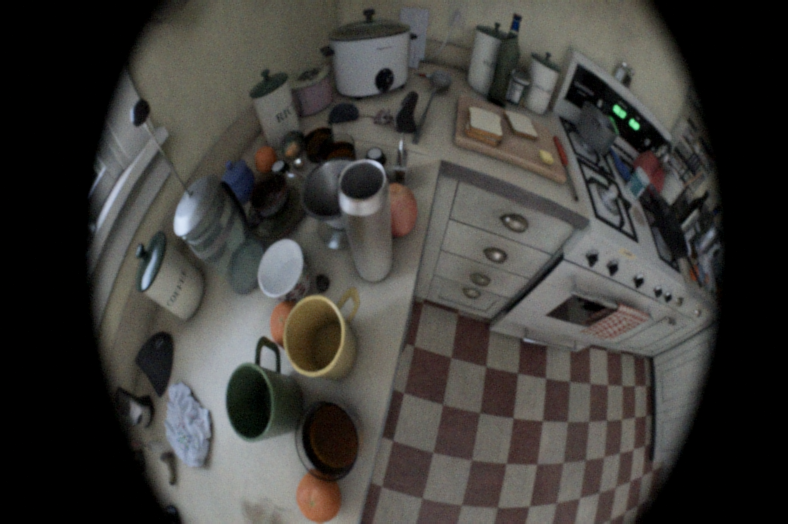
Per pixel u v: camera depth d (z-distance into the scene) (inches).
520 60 27.89
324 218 12.19
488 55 23.68
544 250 25.31
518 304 34.37
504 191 20.19
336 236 15.60
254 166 19.44
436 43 30.23
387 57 21.97
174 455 6.61
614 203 19.64
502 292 36.23
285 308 11.06
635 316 21.11
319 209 14.55
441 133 22.17
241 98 18.20
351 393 11.12
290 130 19.97
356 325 12.93
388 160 19.69
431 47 31.00
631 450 28.97
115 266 6.48
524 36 24.68
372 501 31.20
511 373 43.82
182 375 9.63
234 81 16.30
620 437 32.02
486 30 21.81
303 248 15.17
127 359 7.12
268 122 17.81
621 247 17.14
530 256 27.11
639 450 27.95
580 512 25.08
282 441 9.36
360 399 11.01
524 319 37.69
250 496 7.27
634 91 19.81
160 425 7.17
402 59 23.56
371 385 11.40
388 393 11.25
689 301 17.24
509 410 40.02
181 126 11.65
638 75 17.48
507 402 40.87
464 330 48.49
